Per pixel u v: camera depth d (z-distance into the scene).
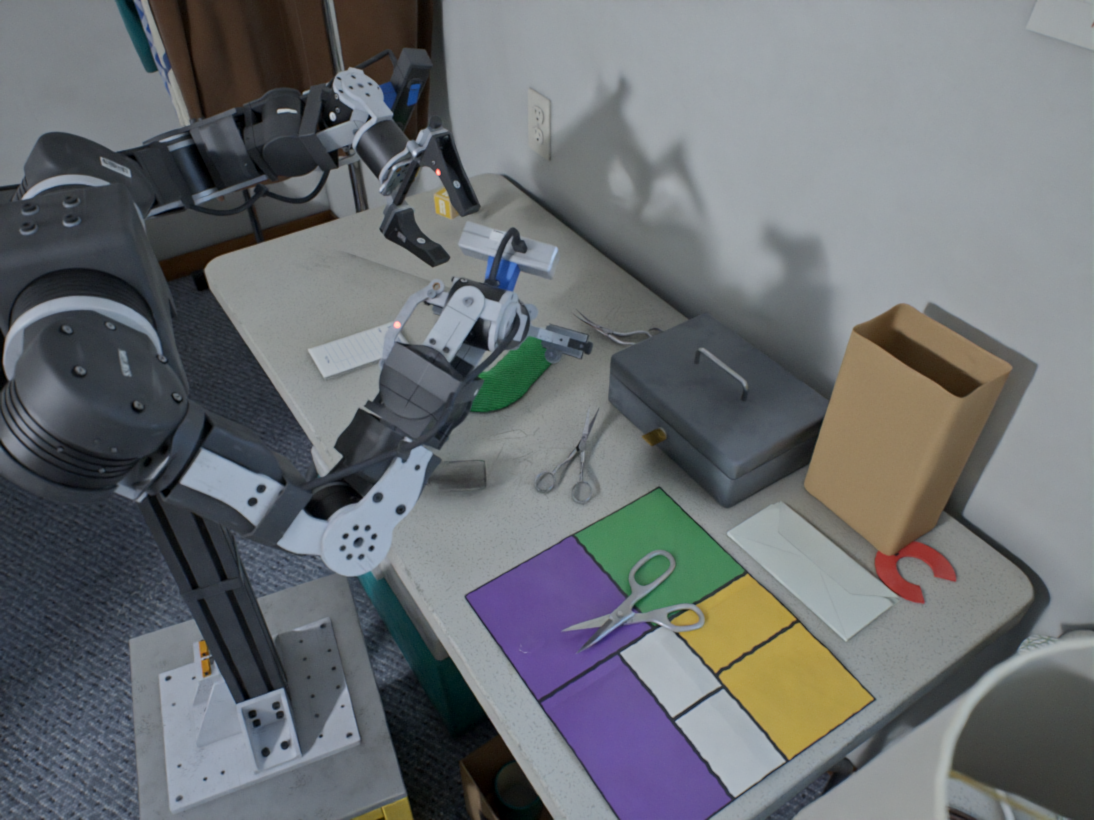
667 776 0.839
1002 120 0.853
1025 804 0.819
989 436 1.009
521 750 0.865
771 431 1.064
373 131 0.952
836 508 1.065
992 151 0.874
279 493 0.659
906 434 0.924
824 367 1.192
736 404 1.100
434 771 1.590
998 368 0.897
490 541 1.050
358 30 1.650
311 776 1.113
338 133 0.969
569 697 0.899
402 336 1.337
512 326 0.737
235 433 0.639
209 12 1.478
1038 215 0.859
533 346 1.317
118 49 2.308
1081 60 0.773
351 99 0.953
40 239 0.640
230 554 0.932
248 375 2.412
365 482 0.711
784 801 0.850
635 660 0.929
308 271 1.484
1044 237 0.863
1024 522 1.014
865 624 0.956
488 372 1.270
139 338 0.631
